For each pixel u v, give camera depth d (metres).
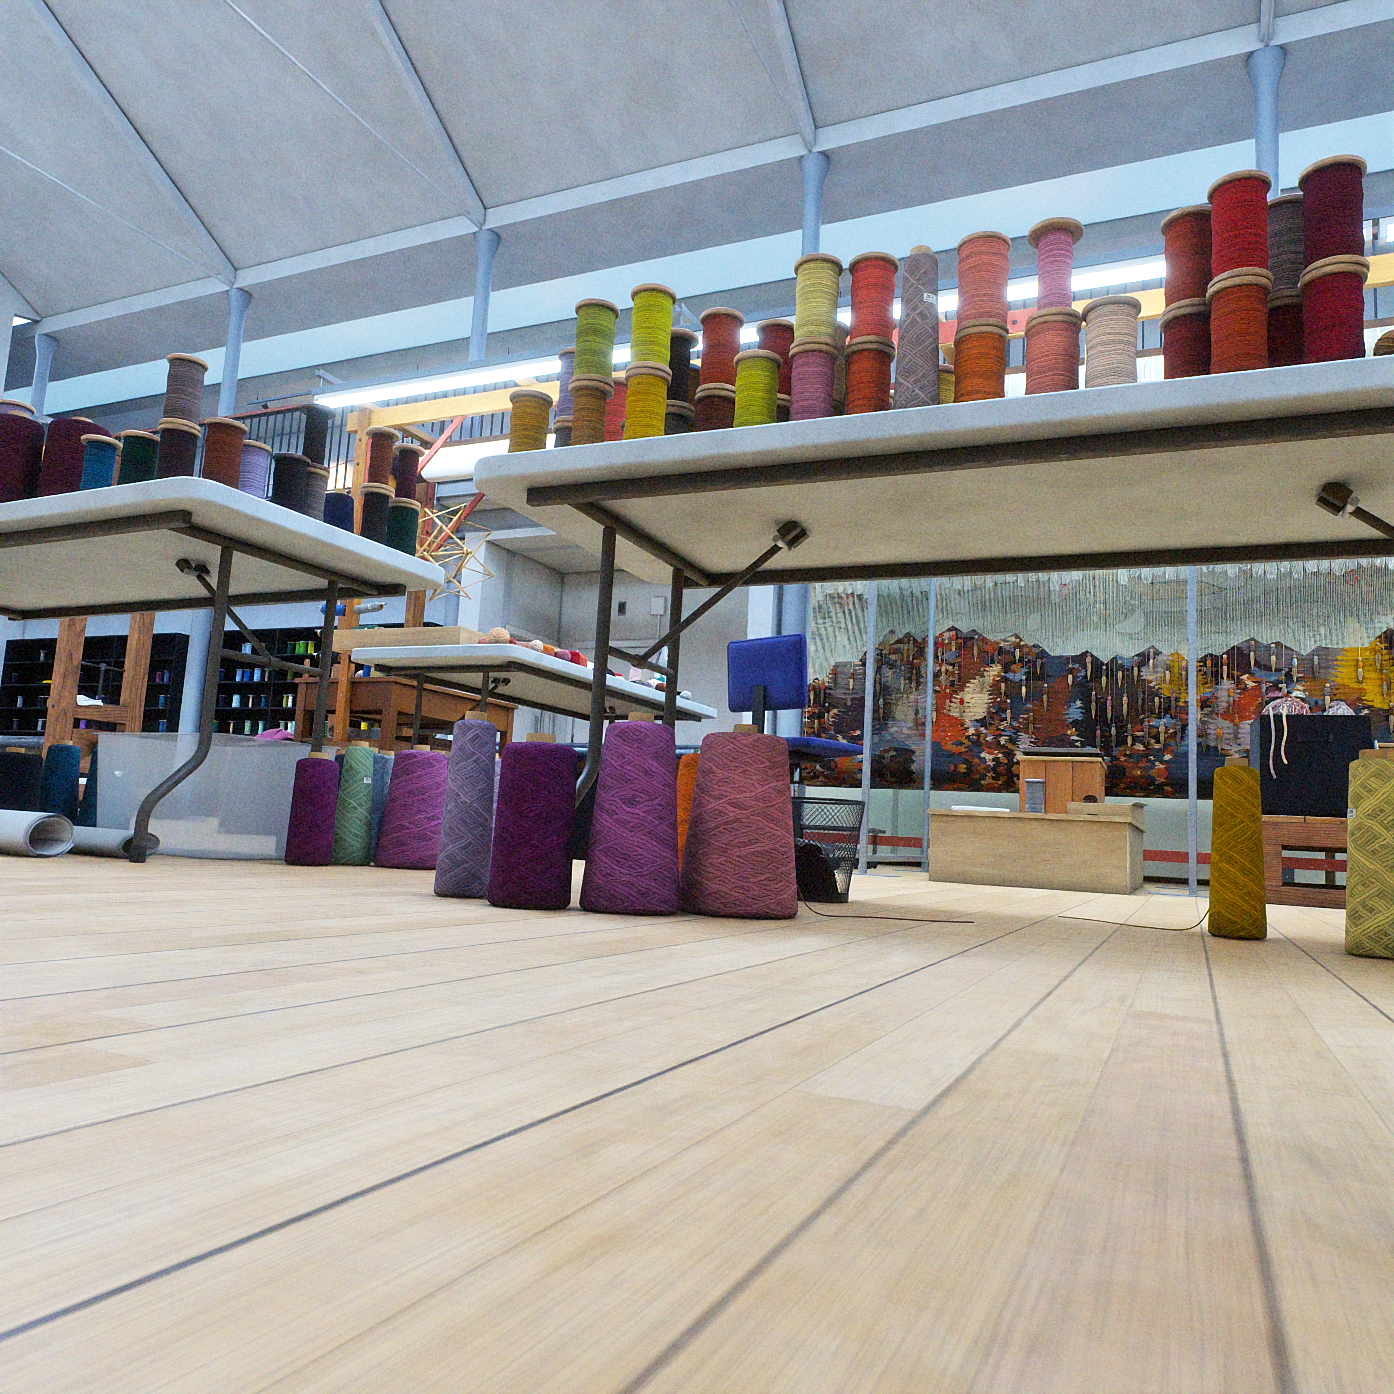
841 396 1.876
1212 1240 0.330
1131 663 4.790
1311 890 3.215
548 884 1.474
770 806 1.561
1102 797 4.412
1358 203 1.364
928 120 9.041
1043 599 4.998
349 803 2.448
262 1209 0.312
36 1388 0.210
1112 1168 0.401
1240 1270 0.307
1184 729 4.660
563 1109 0.441
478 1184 0.344
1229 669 4.617
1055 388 1.505
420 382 5.992
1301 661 4.504
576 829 3.830
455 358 14.135
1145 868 5.353
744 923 1.436
